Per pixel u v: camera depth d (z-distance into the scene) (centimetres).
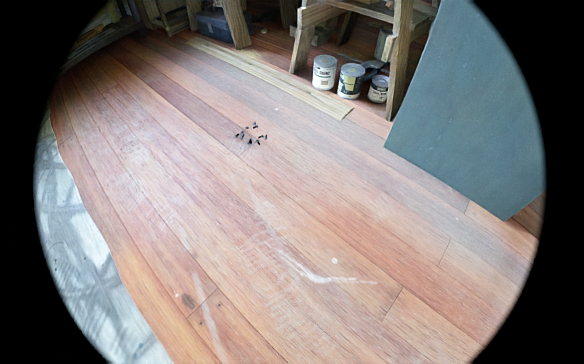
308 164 65.6
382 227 54.2
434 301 44.2
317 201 58.6
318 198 59.1
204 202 59.2
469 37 35.4
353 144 69.6
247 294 46.4
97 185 63.1
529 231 51.1
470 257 48.9
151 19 125.6
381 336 41.2
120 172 65.6
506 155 43.5
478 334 39.2
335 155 67.3
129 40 125.2
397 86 67.3
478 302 43.1
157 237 53.8
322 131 73.1
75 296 44.2
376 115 77.0
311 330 42.4
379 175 62.8
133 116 80.7
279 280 48.0
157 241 53.2
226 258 50.8
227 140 71.8
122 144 72.5
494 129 42.5
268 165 65.7
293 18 120.4
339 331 42.1
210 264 50.1
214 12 110.4
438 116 50.3
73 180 63.9
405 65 65.5
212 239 53.4
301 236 53.4
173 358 39.3
